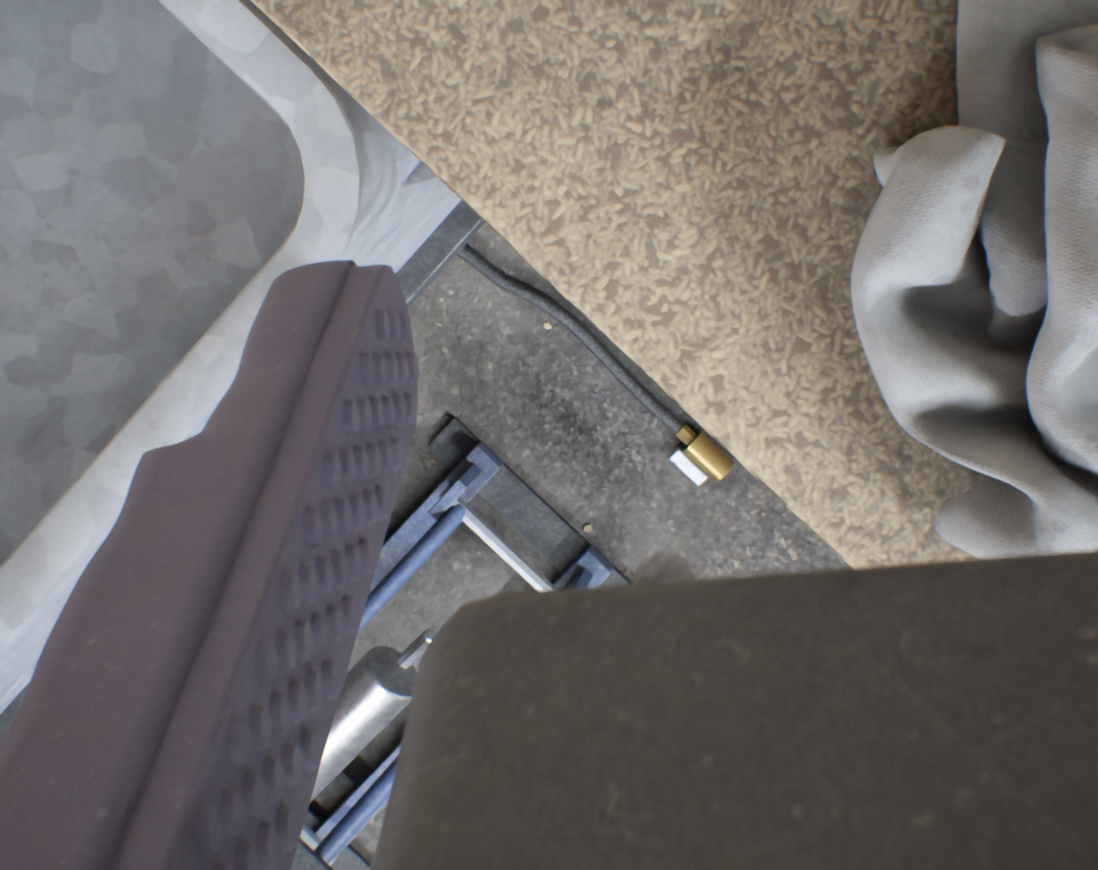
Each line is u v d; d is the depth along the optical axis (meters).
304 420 0.158
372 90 0.434
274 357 0.168
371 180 0.647
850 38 0.416
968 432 0.406
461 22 0.428
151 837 0.115
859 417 0.430
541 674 0.067
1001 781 0.059
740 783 0.060
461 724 0.065
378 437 0.174
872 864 0.057
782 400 0.432
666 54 0.423
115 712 0.125
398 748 1.379
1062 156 0.386
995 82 0.402
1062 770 0.059
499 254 1.330
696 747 0.062
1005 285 0.397
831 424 0.431
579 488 1.350
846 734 0.062
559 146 0.429
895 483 0.431
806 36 0.417
